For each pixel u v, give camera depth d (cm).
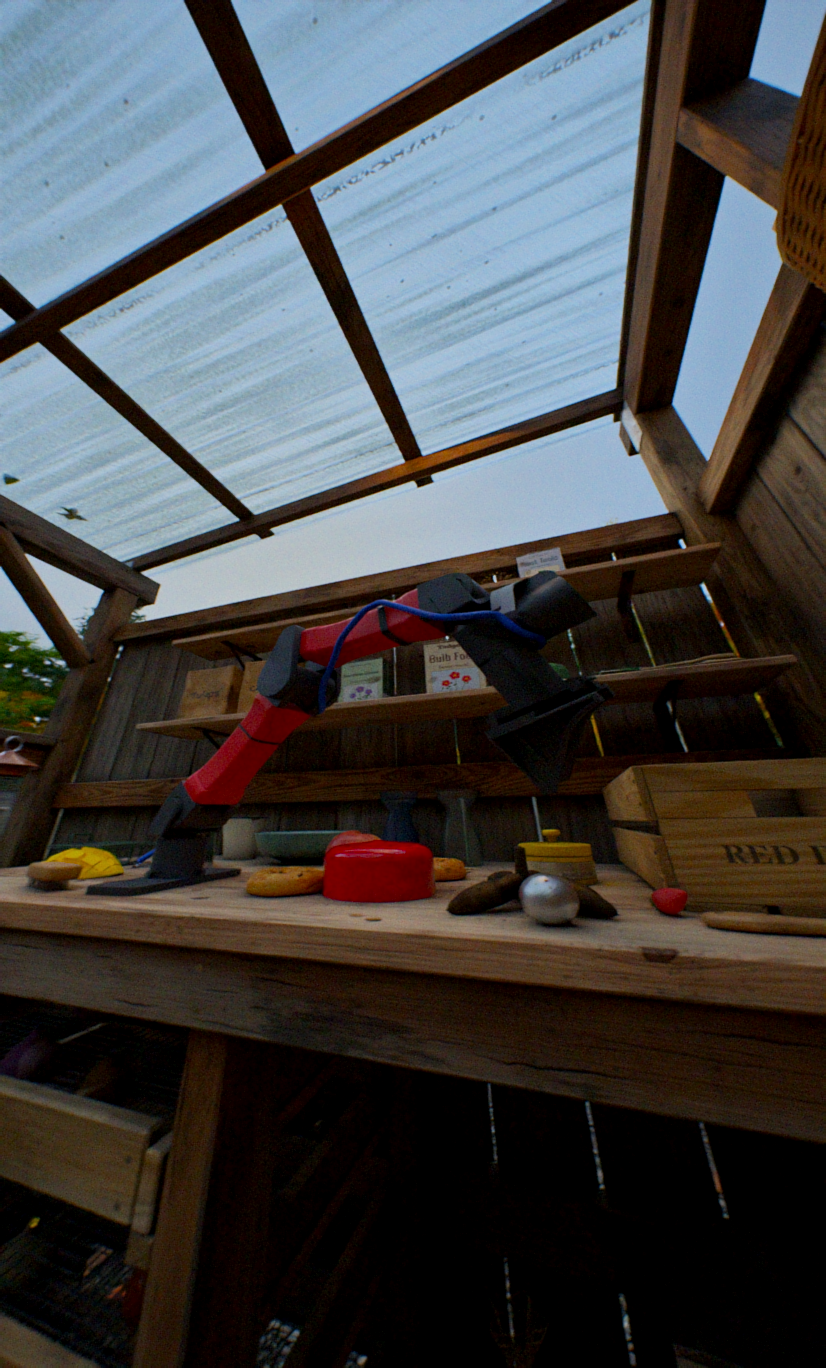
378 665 97.4
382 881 41.8
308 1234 43.1
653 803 40.2
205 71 69.9
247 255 92.0
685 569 85.2
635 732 85.3
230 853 87.0
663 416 110.7
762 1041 23.3
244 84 69.7
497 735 37.0
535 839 82.4
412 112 69.5
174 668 142.3
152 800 114.2
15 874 66.3
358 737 106.2
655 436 108.4
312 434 133.8
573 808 82.6
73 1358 29.0
